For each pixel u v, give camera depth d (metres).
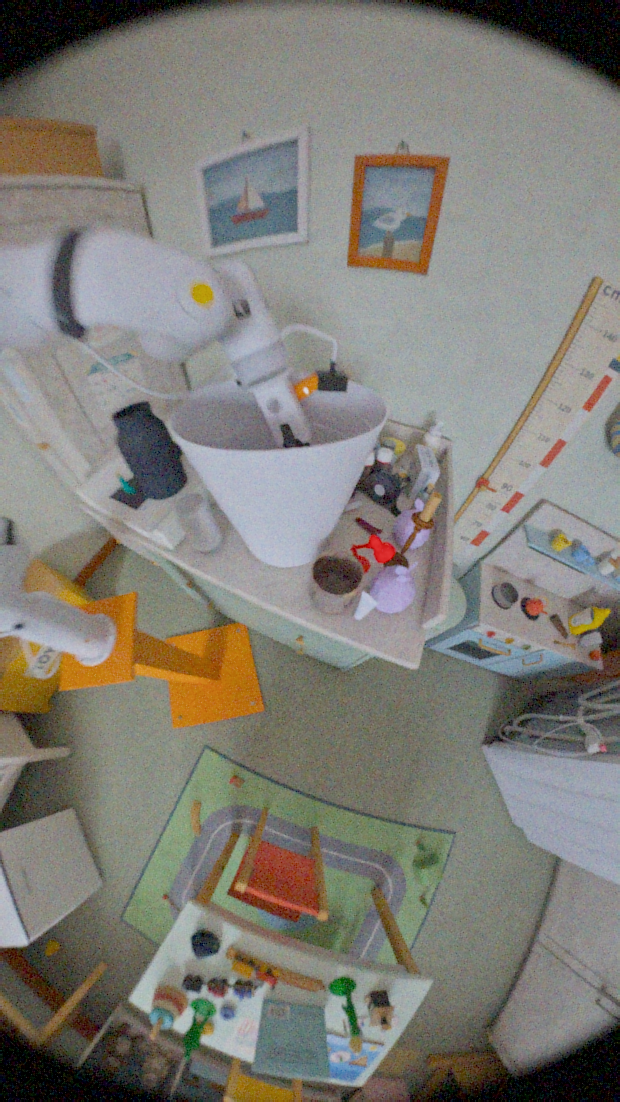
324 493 0.259
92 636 0.375
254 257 0.393
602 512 0.493
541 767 0.529
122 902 0.383
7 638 0.690
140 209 0.263
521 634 0.710
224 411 0.342
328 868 0.592
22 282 0.056
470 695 1.029
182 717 0.959
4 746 0.486
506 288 0.270
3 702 0.612
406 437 0.654
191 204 0.276
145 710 0.966
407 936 0.356
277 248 0.363
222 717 0.977
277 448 0.443
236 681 1.082
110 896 0.386
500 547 0.792
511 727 0.825
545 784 0.500
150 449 0.410
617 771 0.272
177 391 0.785
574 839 0.321
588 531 0.536
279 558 0.409
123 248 0.071
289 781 0.831
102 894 0.381
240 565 0.448
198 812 0.708
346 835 0.682
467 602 0.914
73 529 1.191
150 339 0.157
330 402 0.356
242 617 1.041
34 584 0.865
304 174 0.198
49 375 0.367
